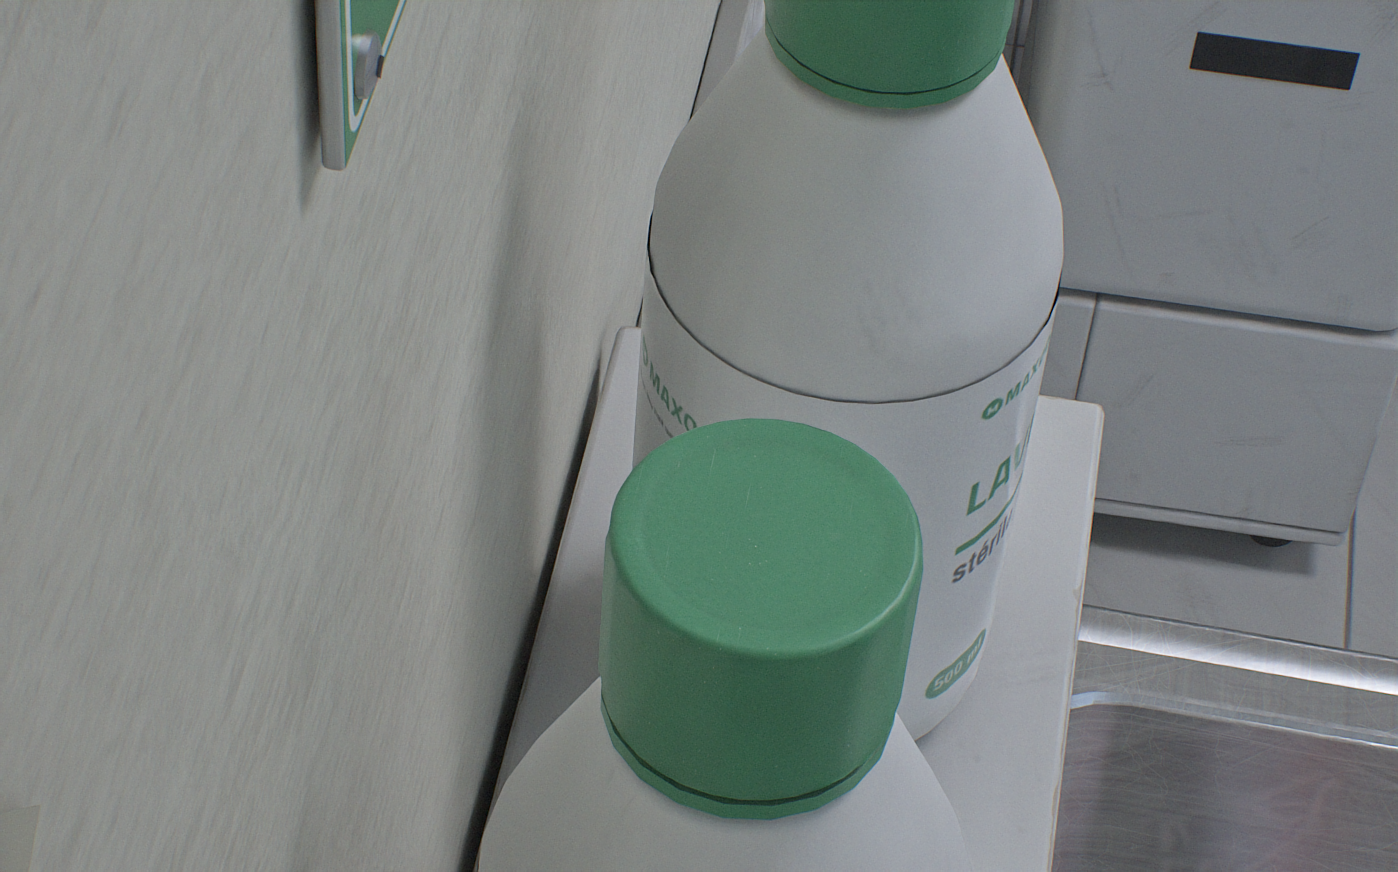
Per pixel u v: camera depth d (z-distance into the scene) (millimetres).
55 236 260
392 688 479
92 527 288
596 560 644
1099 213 2049
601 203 647
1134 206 2040
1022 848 602
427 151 431
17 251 250
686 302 532
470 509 531
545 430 616
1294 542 2320
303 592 395
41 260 257
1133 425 2191
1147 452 2209
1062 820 1118
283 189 344
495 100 483
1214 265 2069
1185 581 2289
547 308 588
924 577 566
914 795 429
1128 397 2171
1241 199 2023
